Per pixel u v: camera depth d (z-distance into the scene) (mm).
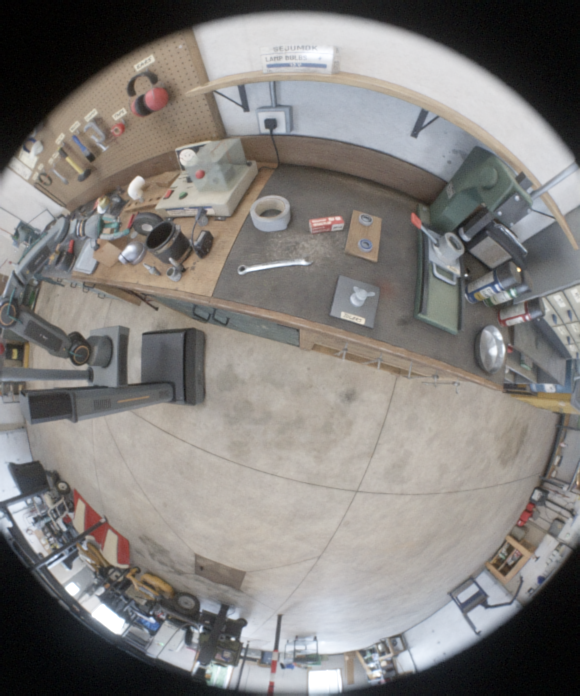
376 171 444
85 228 285
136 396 762
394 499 1239
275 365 1358
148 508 1288
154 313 1426
